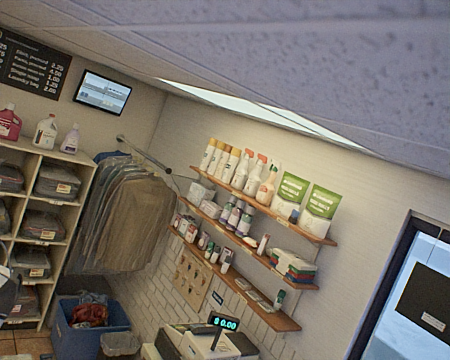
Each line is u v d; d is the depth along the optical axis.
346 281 1.754
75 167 3.277
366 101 0.632
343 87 0.602
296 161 2.156
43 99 2.985
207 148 2.590
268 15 0.429
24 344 2.878
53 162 3.165
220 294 2.386
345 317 1.717
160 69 1.552
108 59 2.171
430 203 1.550
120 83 3.130
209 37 0.647
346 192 1.862
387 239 1.652
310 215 1.835
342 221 1.842
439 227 1.540
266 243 1.994
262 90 1.028
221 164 2.449
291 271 1.782
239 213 2.222
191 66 1.102
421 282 1.534
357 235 1.765
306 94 0.792
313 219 1.810
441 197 1.523
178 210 2.975
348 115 0.874
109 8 0.726
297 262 1.782
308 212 1.854
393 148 1.205
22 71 2.836
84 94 3.035
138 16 0.700
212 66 0.953
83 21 1.018
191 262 2.666
